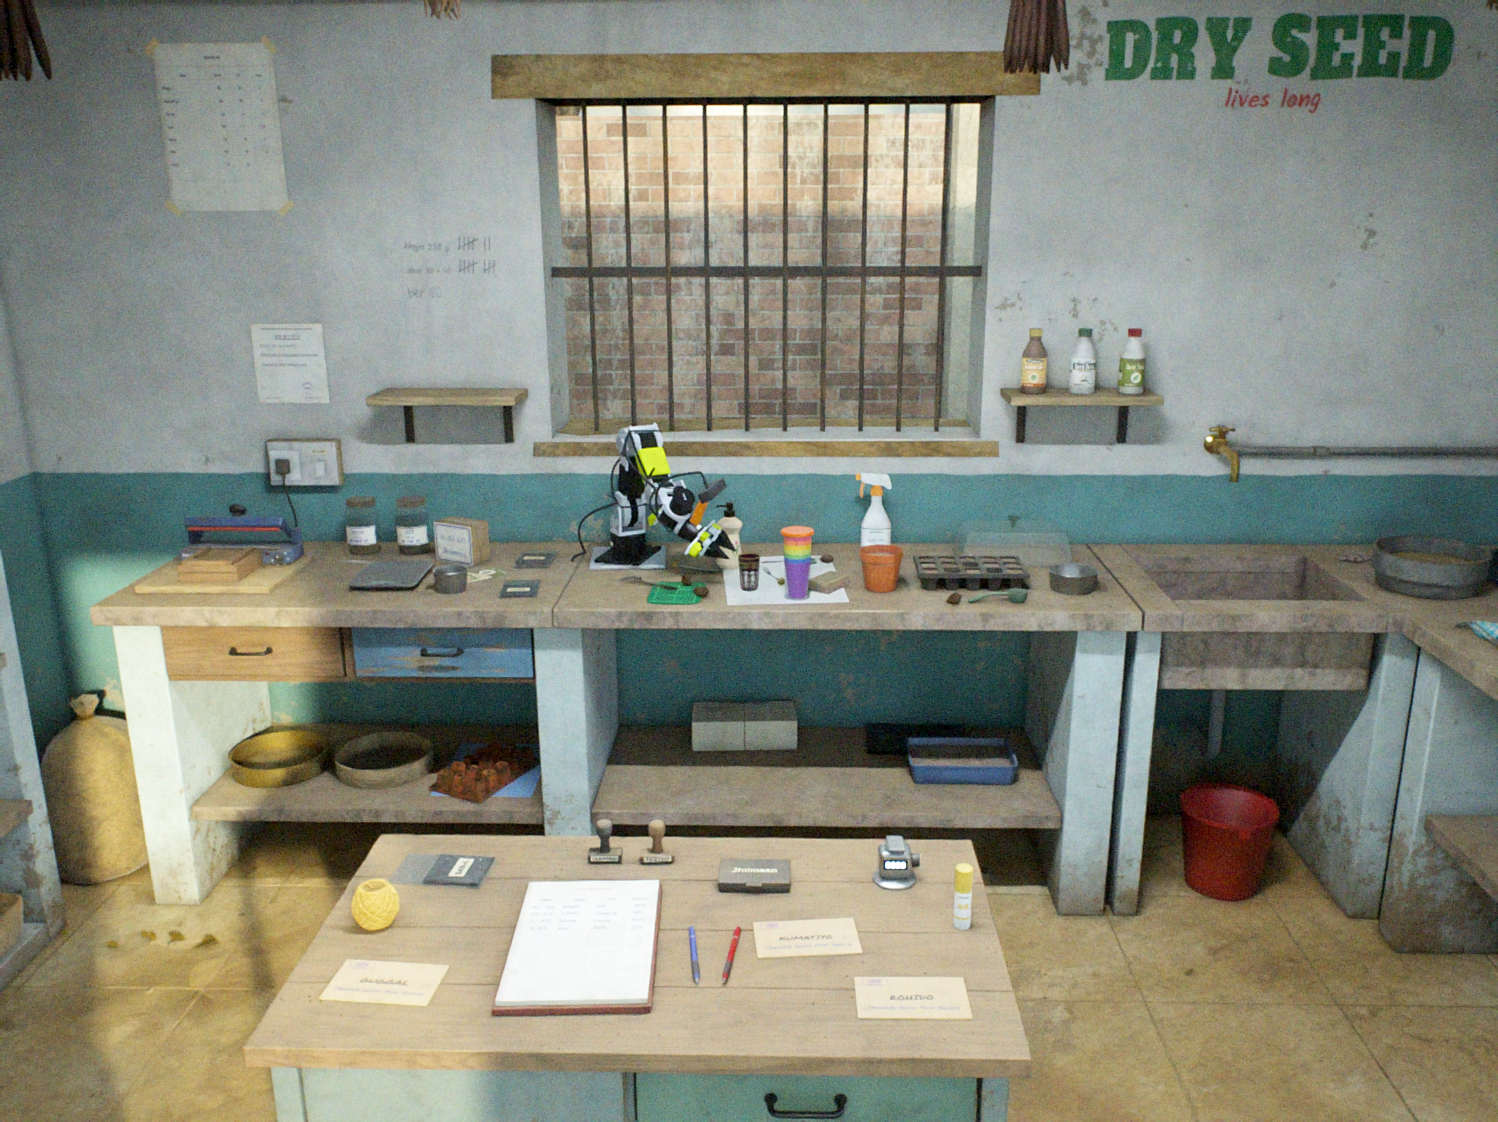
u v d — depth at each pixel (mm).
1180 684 3109
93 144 3343
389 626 3039
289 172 3350
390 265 3410
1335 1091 2620
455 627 3036
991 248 3354
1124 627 2988
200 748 3329
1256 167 3279
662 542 3599
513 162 3327
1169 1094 2614
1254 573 3459
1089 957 3087
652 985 1700
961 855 2055
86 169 3362
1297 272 3350
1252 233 3325
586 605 3042
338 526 3621
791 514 3574
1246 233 3326
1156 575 3468
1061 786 3220
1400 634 3026
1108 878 3313
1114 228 3331
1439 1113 2556
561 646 3094
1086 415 3472
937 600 3069
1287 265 3346
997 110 3257
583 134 3410
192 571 3172
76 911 3305
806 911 1896
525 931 1811
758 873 1967
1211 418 3465
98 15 3253
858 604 3041
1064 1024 2837
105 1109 2584
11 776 3037
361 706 3776
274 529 3312
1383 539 3242
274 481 3545
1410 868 3032
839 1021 1642
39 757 3635
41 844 3124
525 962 1737
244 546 3356
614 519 3380
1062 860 3221
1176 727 3723
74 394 3534
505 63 3257
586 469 3553
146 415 3545
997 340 3422
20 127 3336
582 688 3125
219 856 3442
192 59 3275
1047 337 3416
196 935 3195
